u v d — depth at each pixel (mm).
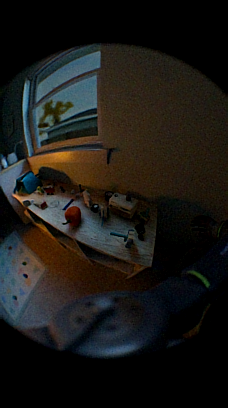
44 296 435
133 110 290
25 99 311
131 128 351
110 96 269
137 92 220
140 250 316
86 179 653
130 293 63
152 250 310
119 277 675
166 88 151
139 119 310
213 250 76
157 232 688
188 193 412
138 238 357
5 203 1332
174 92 149
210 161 259
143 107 264
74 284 603
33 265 659
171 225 589
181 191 427
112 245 338
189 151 297
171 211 526
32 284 488
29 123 568
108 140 430
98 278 668
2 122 557
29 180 623
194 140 254
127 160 462
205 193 356
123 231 388
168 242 708
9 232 924
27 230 1019
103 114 345
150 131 327
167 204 512
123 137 394
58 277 631
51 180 845
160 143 342
